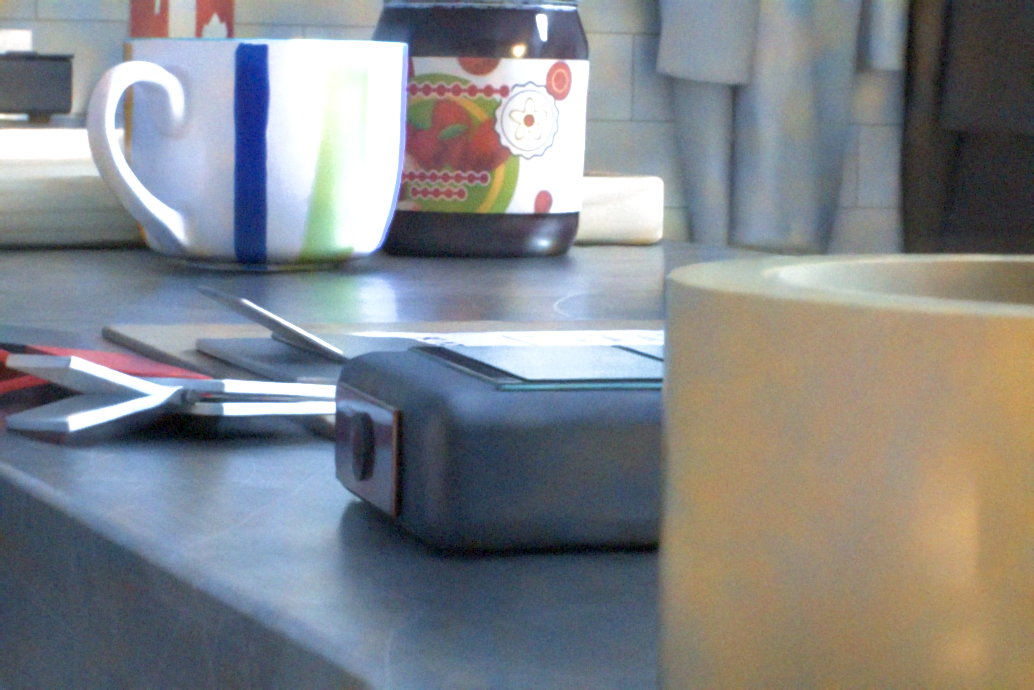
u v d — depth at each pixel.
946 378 0.270
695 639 0.298
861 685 0.277
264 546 0.425
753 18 3.274
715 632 0.293
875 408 0.274
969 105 3.397
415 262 1.073
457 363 0.450
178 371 0.612
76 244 1.116
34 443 0.536
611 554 0.424
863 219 3.504
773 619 0.285
